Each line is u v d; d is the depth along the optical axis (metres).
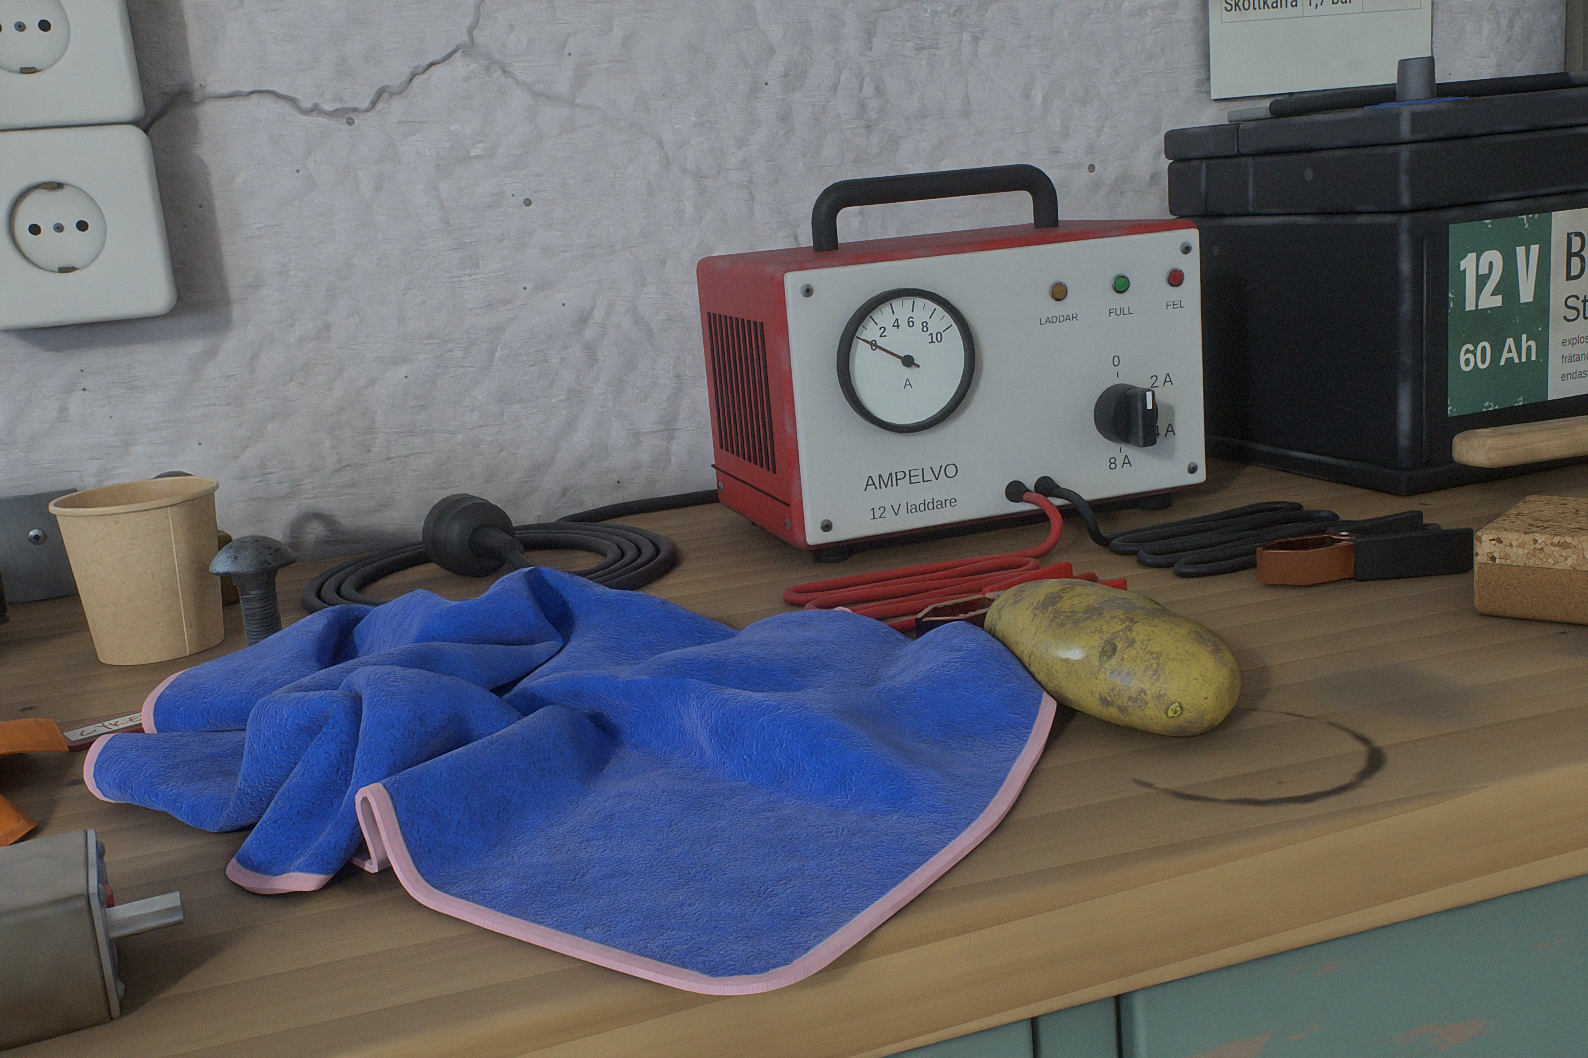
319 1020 0.333
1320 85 0.917
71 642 0.663
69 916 0.333
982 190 0.725
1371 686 0.476
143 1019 0.341
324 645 0.546
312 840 0.404
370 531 0.797
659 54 0.800
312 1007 0.339
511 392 0.807
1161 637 0.441
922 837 0.389
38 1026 0.334
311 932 0.374
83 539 0.606
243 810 0.426
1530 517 0.538
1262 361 0.792
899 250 0.662
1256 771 0.420
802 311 0.644
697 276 0.753
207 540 0.627
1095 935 0.369
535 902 0.373
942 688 0.458
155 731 0.515
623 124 0.801
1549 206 0.716
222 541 0.696
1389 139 0.689
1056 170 0.880
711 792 0.427
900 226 0.857
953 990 0.359
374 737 0.408
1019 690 0.458
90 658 0.635
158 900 0.359
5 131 0.686
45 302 0.699
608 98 0.796
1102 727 0.461
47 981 0.333
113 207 0.701
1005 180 0.726
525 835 0.411
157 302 0.714
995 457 0.684
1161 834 0.386
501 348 0.800
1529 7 0.959
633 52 0.796
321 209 0.762
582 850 0.399
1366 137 0.700
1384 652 0.505
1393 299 0.702
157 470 0.761
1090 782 0.422
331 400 0.780
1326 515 0.677
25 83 0.682
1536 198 0.716
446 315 0.790
